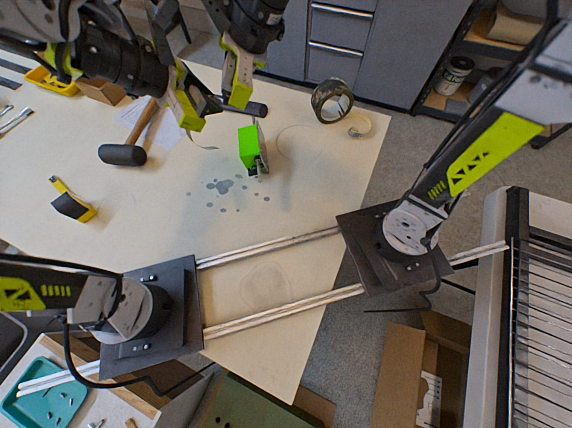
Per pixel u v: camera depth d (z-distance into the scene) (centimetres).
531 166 148.0
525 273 45.1
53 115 69.8
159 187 57.3
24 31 17.8
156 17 25.2
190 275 45.0
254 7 24.0
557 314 41.3
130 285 31.9
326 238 50.3
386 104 171.0
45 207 55.8
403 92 151.9
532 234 48.8
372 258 43.9
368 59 143.6
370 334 109.8
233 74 28.9
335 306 115.6
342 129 63.8
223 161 60.2
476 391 42.0
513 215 52.0
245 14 24.5
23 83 76.9
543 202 56.1
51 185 58.6
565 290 47.4
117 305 29.0
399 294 117.1
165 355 39.3
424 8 113.3
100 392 65.4
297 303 42.8
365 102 176.7
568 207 55.3
